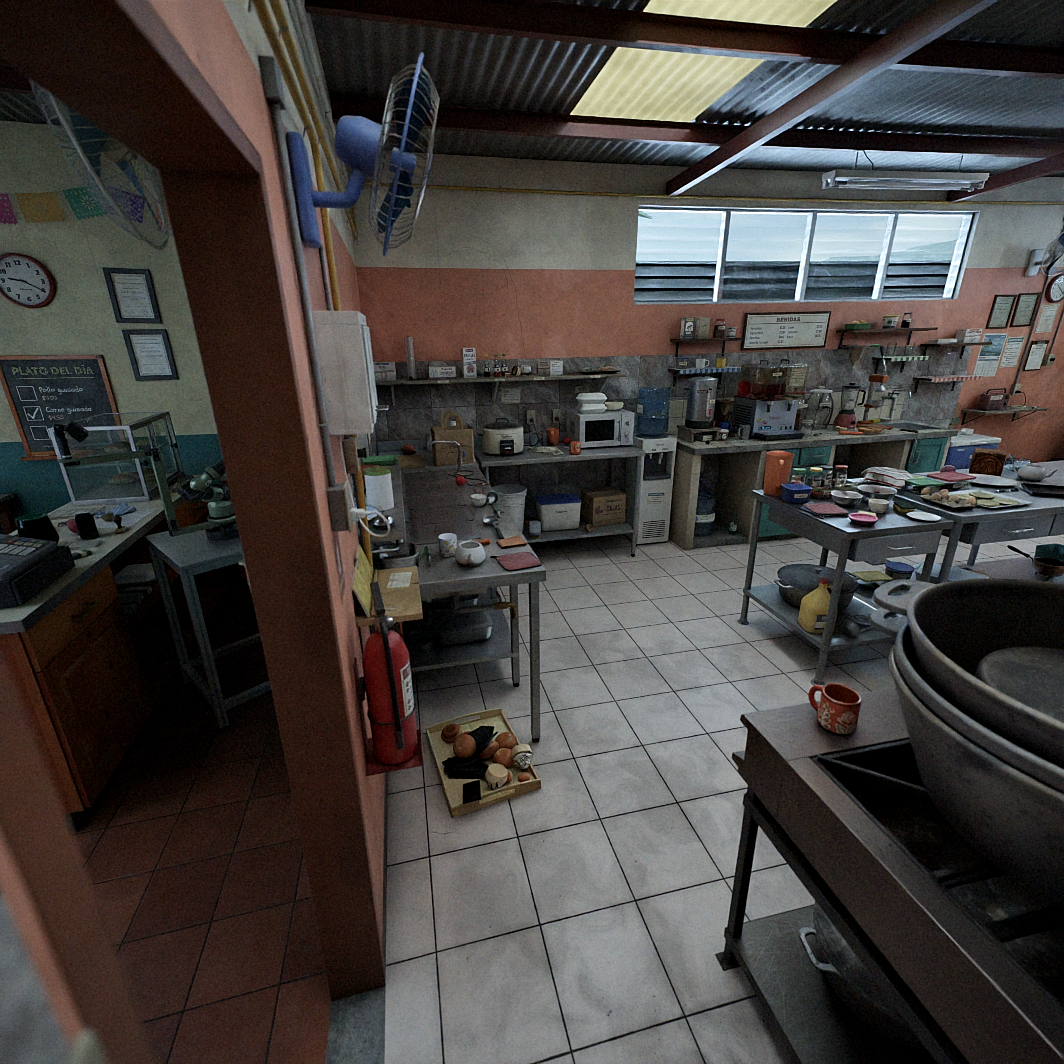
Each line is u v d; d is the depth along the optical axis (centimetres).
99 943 30.3
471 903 185.3
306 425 111.4
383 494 234.3
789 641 334.7
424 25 222.2
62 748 203.1
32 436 384.3
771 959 157.7
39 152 338.7
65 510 292.9
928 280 705.4
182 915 184.3
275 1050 150.2
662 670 307.7
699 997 159.7
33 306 359.3
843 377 518.1
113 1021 31.1
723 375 489.2
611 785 231.2
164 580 279.9
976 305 525.2
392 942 174.4
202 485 233.7
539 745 253.7
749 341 481.9
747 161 419.8
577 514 449.9
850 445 545.6
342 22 238.4
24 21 47.8
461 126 320.8
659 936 175.0
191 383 395.9
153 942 176.8
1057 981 106.4
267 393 103.3
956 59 275.7
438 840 207.8
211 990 163.7
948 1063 96.7
